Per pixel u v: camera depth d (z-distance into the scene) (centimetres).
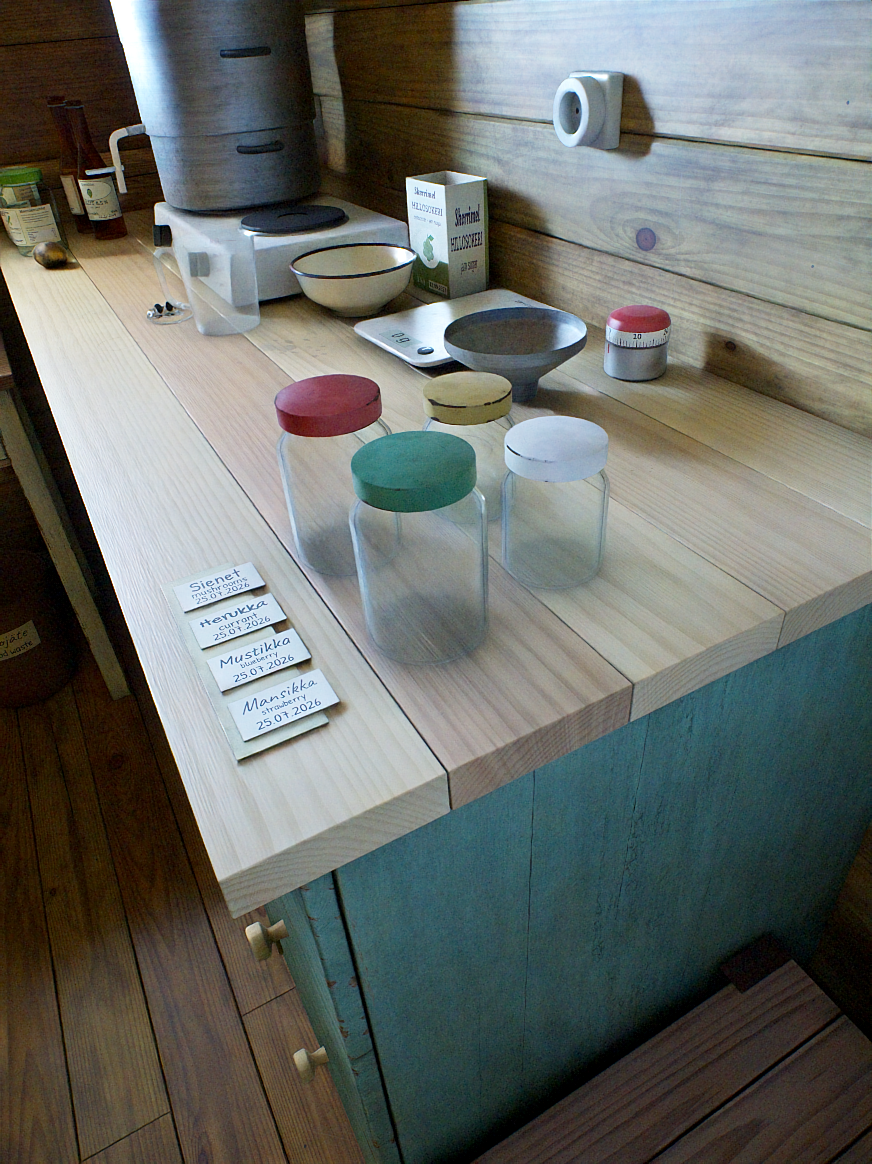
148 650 49.7
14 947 129.9
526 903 53.1
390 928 46.3
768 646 50.2
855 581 51.6
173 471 69.7
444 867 45.8
